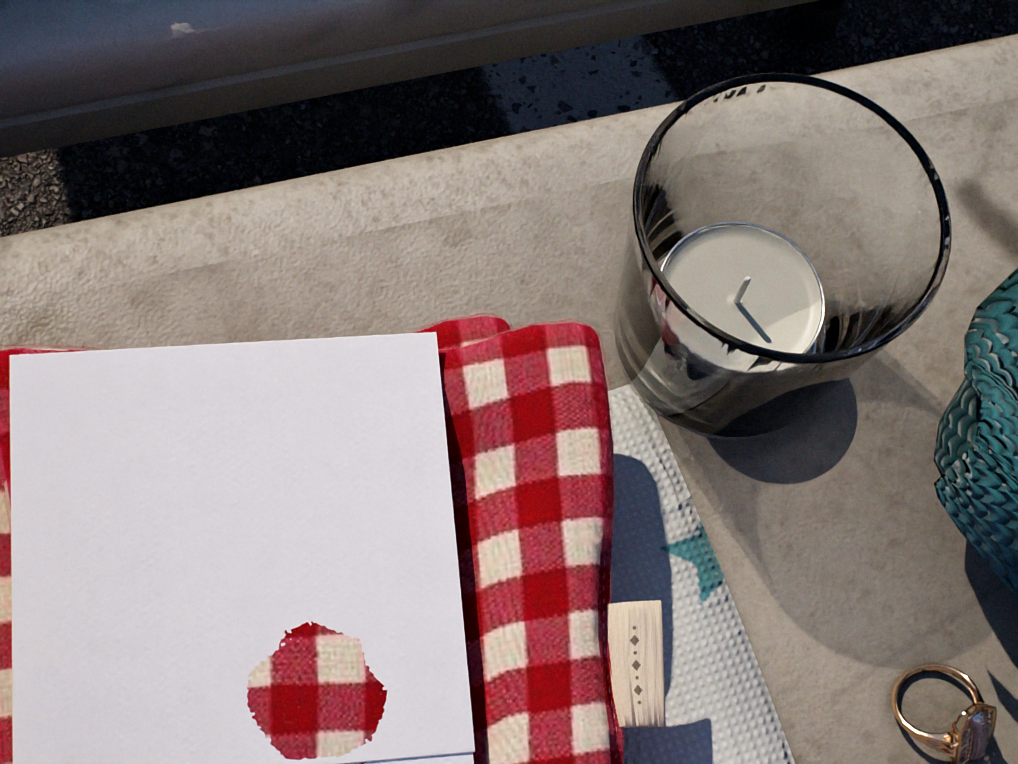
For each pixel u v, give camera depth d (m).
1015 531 0.355
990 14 1.191
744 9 0.505
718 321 0.402
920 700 0.399
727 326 0.402
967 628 0.406
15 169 1.092
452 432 0.375
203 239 0.423
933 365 0.428
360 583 0.357
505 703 0.357
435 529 0.361
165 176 1.099
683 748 0.389
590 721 0.353
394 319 0.420
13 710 0.344
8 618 0.363
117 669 0.348
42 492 0.358
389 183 0.432
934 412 0.423
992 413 0.358
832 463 0.417
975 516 0.359
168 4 0.444
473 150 0.439
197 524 0.358
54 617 0.350
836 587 0.407
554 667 0.356
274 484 0.362
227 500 0.360
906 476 0.417
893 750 0.395
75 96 0.453
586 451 0.372
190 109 0.475
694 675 0.395
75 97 0.454
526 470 0.371
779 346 0.401
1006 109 0.454
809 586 0.406
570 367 0.378
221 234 0.424
